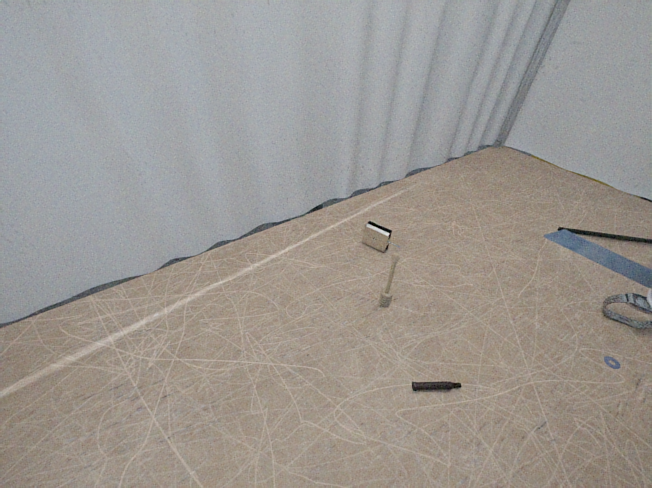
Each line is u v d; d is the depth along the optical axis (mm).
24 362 401
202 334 441
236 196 554
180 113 426
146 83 378
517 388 399
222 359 414
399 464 331
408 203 724
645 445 357
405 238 625
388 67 590
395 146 738
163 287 504
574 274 565
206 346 427
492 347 444
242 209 580
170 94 405
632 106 747
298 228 637
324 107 566
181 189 480
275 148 544
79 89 349
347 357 424
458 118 812
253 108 489
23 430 343
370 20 517
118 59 350
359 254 584
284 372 404
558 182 834
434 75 688
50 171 377
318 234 624
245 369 405
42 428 345
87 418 354
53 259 439
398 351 433
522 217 699
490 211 713
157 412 361
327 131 604
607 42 746
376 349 435
